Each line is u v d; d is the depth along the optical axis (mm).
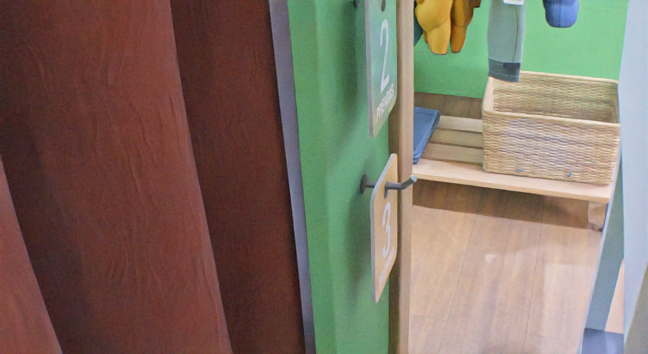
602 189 1816
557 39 2149
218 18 453
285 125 656
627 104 870
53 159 382
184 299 429
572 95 2013
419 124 2125
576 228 1897
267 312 586
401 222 650
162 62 354
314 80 416
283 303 580
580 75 2181
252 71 474
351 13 457
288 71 625
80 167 380
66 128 367
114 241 407
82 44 340
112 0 329
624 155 837
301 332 603
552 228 1907
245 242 551
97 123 364
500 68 1642
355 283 558
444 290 1721
